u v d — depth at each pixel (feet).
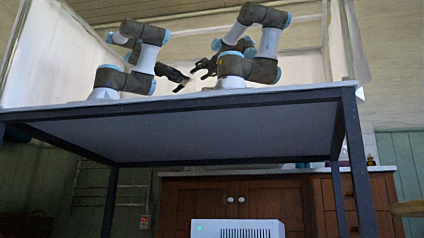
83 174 9.416
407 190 7.443
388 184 6.096
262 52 4.236
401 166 7.668
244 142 5.387
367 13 9.509
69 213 8.682
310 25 9.769
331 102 3.826
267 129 4.760
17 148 9.308
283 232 5.018
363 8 9.603
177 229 6.618
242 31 4.414
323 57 6.903
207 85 7.463
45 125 4.781
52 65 5.702
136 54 5.261
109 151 6.084
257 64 4.170
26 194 9.467
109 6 10.655
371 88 8.602
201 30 6.641
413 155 7.705
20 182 9.304
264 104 3.639
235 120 4.440
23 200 9.350
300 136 5.036
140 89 4.613
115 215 8.722
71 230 8.825
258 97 3.618
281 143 5.400
